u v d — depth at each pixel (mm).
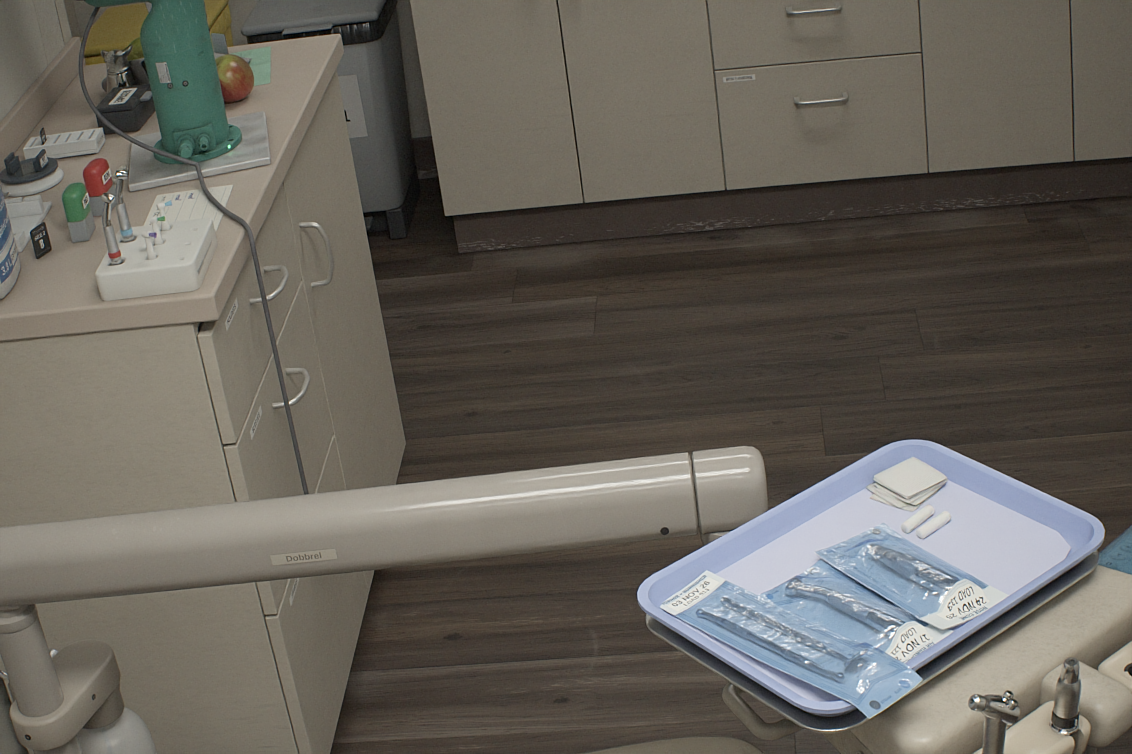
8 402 2383
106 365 2348
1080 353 3644
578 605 3146
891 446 1769
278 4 4383
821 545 1676
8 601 1794
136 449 2403
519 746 2849
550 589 3197
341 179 3111
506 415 3726
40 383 2366
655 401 3698
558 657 3030
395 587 3260
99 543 1768
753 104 4139
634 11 4057
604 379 3800
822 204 4292
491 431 3680
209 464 2406
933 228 4206
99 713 1946
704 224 4335
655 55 4101
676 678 2943
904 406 3560
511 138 4213
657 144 4198
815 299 3982
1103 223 4123
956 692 1514
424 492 1759
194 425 2380
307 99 2853
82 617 2535
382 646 3116
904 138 4151
